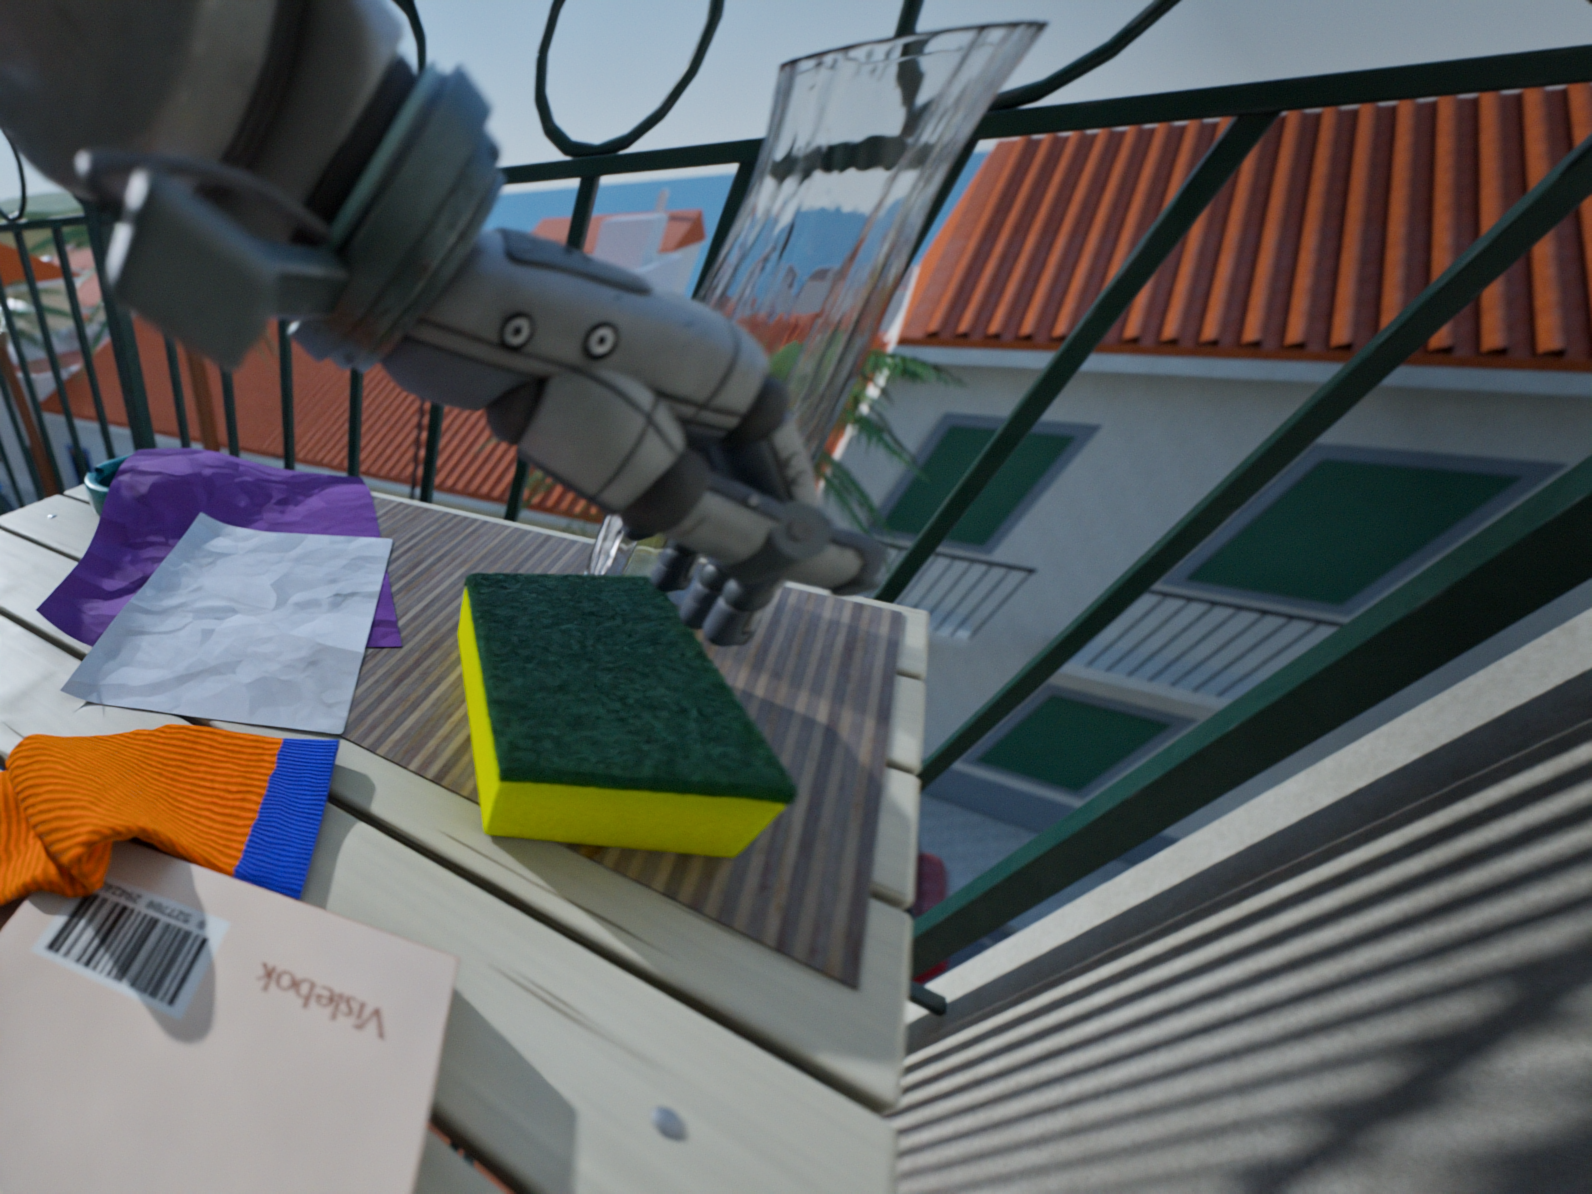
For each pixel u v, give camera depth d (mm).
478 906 192
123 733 261
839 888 188
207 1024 153
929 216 364
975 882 559
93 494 449
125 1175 130
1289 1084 343
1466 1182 269
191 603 353
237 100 120
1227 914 420
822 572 155
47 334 989
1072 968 515
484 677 225
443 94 123
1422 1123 290
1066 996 507
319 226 132
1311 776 415
